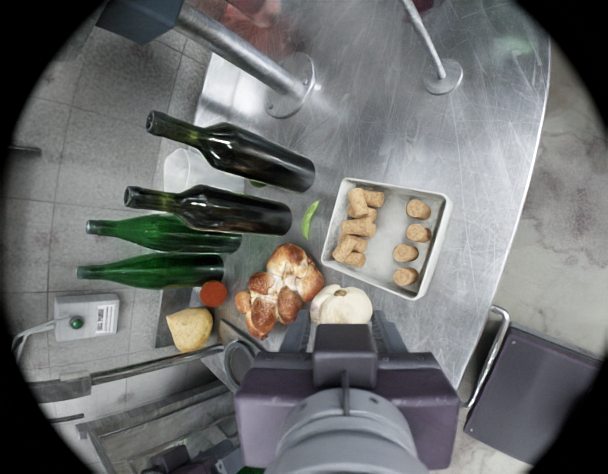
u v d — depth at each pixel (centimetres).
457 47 38.3
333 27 52.7
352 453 8.3
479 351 105.5
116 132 55.8
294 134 57.6
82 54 45.6
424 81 40.8
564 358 70.2
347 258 45.3
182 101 64.8
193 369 90.7
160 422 68.3
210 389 81.0
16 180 43.3
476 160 36.7
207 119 68.1
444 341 38.2
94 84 49.5
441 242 37.7
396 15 44.4
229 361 65.0
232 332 65.2
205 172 57.3
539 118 31.9
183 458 29.0
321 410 11.1
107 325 58.3
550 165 93.2
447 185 39.0
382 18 46.1
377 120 46.2
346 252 43.7
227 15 62.8
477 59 36.5
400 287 41.9
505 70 34.3
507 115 34.3
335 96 51.7
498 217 34.8
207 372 96.0
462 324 36.9
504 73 34.4
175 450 28.9
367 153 47.1
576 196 87.6
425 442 12.4
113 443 58.2
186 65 62.7
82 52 45.4
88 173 53.9
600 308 80.5
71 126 48.8
